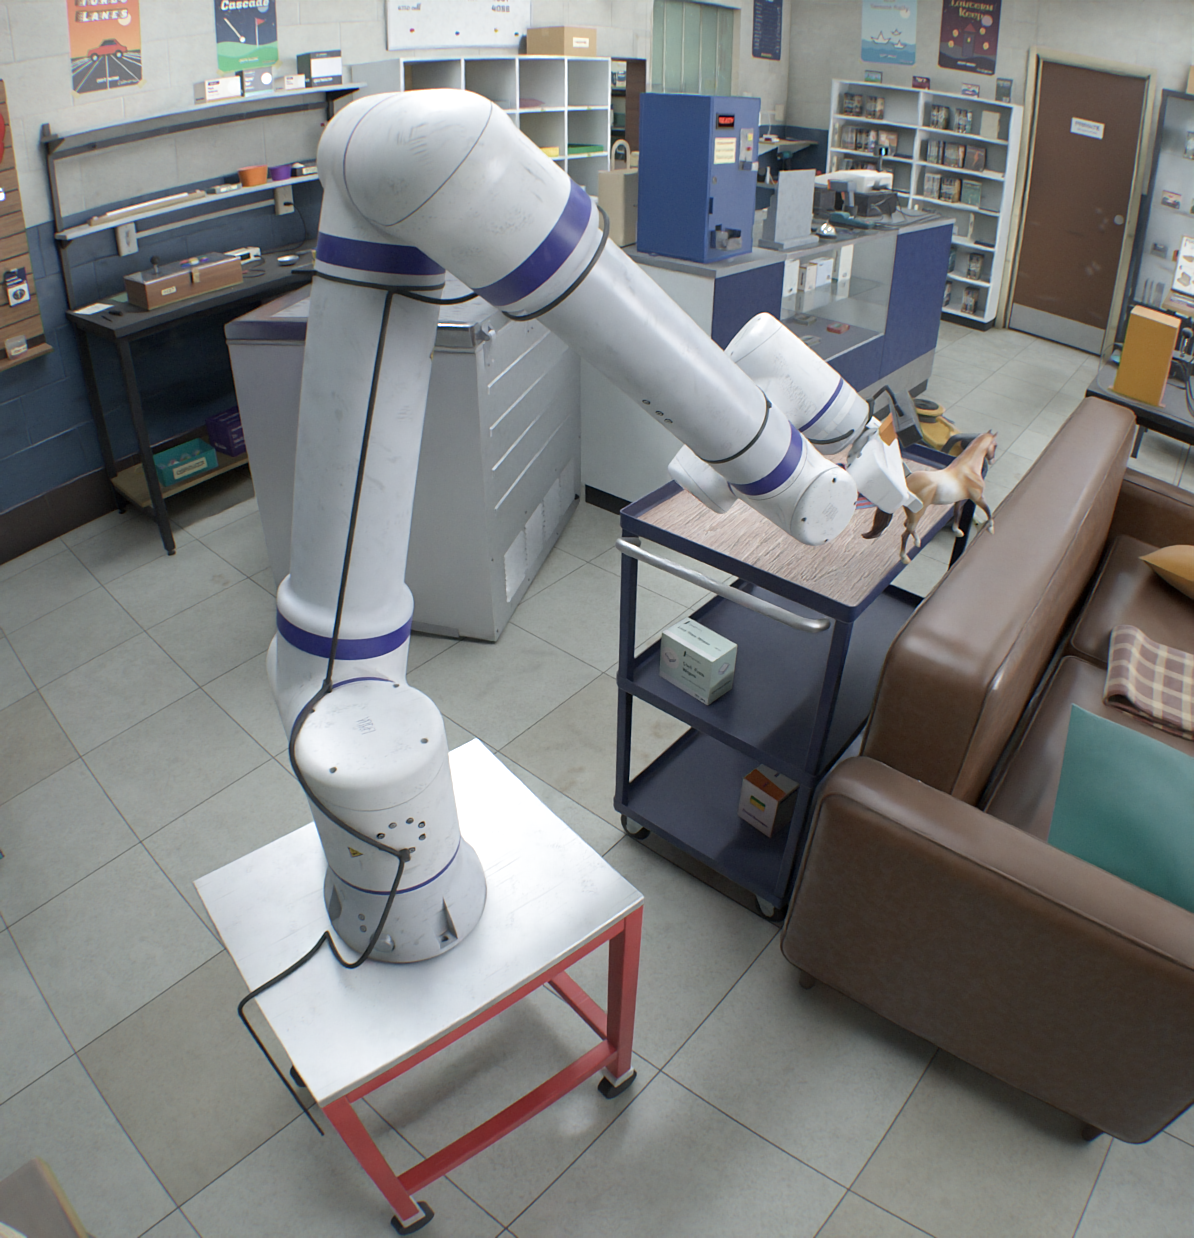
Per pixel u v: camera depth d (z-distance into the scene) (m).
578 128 4.035
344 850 0.833
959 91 4.784
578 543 2.861
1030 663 1.296
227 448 3.089
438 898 0.905
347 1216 1.103
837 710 1.510
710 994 1.495
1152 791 1.155
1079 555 1.422
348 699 0.866
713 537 1.352
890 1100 1.288
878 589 1.207
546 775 1.977
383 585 0.895
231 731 2.070
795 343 1.051
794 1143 1.234
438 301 0.751
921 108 4.827
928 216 3.657
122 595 2.585
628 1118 1.286
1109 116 4.257
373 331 0.747
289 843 1.051
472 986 0.890
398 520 0.872
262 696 2.189
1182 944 0.892
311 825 1.079
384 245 0.710
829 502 0.957
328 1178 1.158
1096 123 4.336
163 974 1.463
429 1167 1.026
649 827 1.698
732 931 1.615
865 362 3.409
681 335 0.765
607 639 2.419
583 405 2.888
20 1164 1.069
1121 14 3.816
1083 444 1.727
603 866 1.038
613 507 3.024
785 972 1.531
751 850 1.657
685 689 1.551
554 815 1.108
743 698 1.539
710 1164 1.209
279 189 3.064
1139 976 0.919
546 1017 1.454
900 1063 1.349
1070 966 0.991
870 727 1.220
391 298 0.729
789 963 1.548
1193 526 1.982
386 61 2.935
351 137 0.634
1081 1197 1.073
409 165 0.565
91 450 2.913
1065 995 1.015
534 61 3.623
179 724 2.083
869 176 3.351
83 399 2.806
